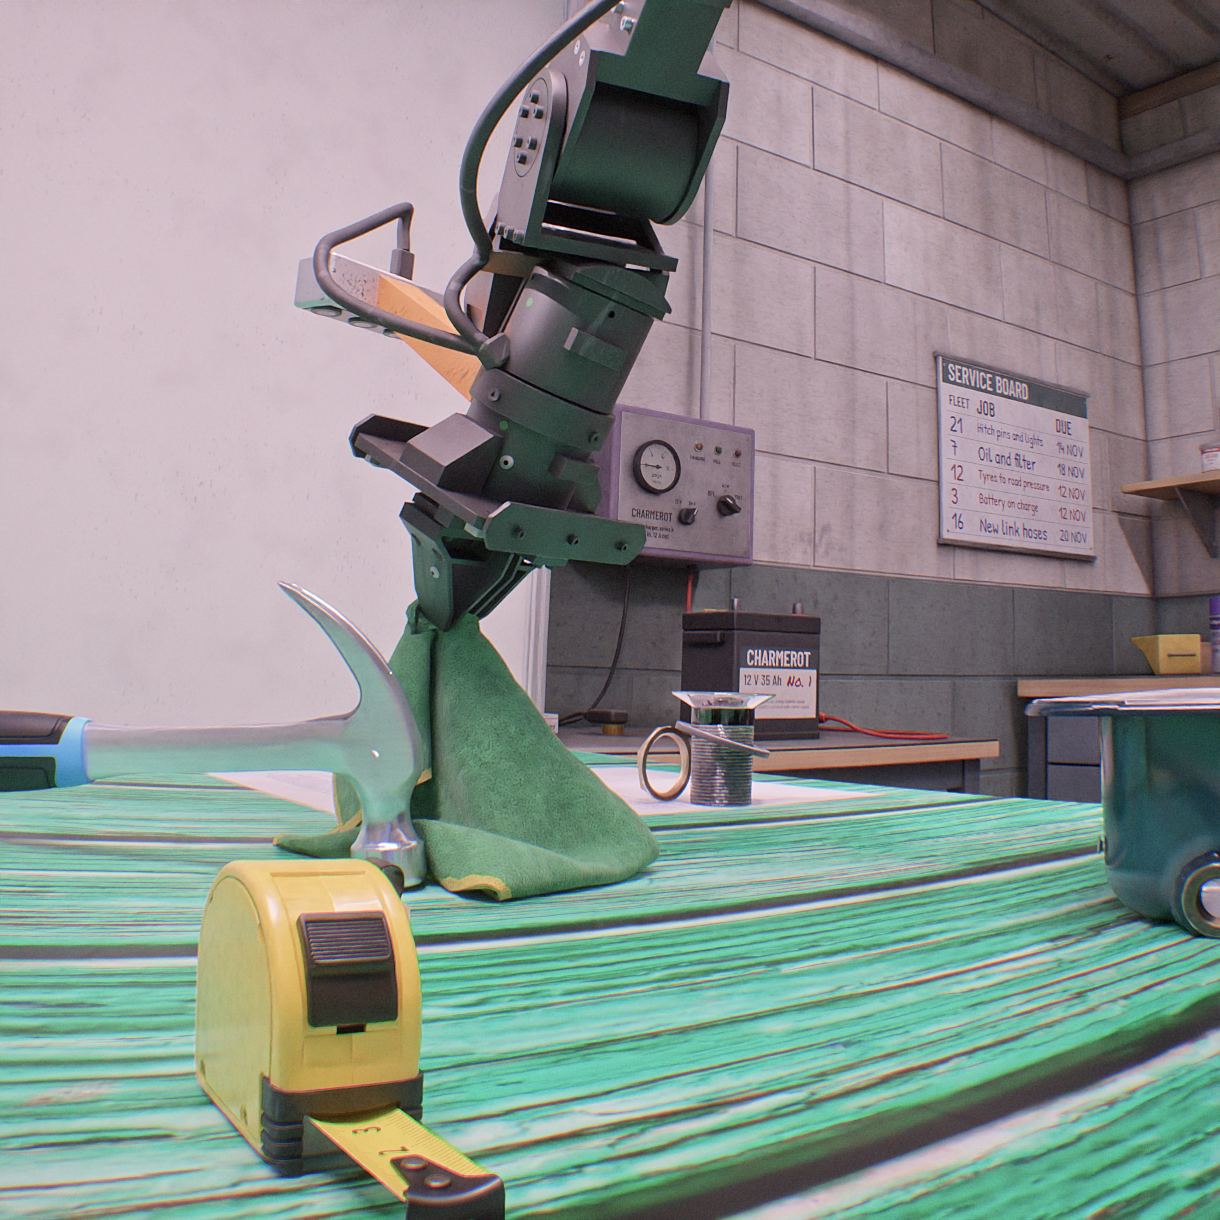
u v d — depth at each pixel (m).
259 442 1.237
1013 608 2.824
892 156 2.869
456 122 1.454
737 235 2.506
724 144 2.537
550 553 0.492
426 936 0.354
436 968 0.315
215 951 0.202
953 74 3.004
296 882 0.197
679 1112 0.211
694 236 2.433
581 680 2.075
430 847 0.439
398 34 1.427
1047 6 3.220
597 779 0.500
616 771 1.017
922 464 2.716
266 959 0.181
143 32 1.224
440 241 1.411
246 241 1.266
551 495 0.505
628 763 1.116
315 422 1.270
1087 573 3.035
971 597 2.735
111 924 0.326
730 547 2.136
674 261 0.504
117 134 1.188
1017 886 0.463
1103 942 0.353
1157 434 3.308
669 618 2.214
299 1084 0.173
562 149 0.473
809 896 0.448
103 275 1.155
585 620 2.105
